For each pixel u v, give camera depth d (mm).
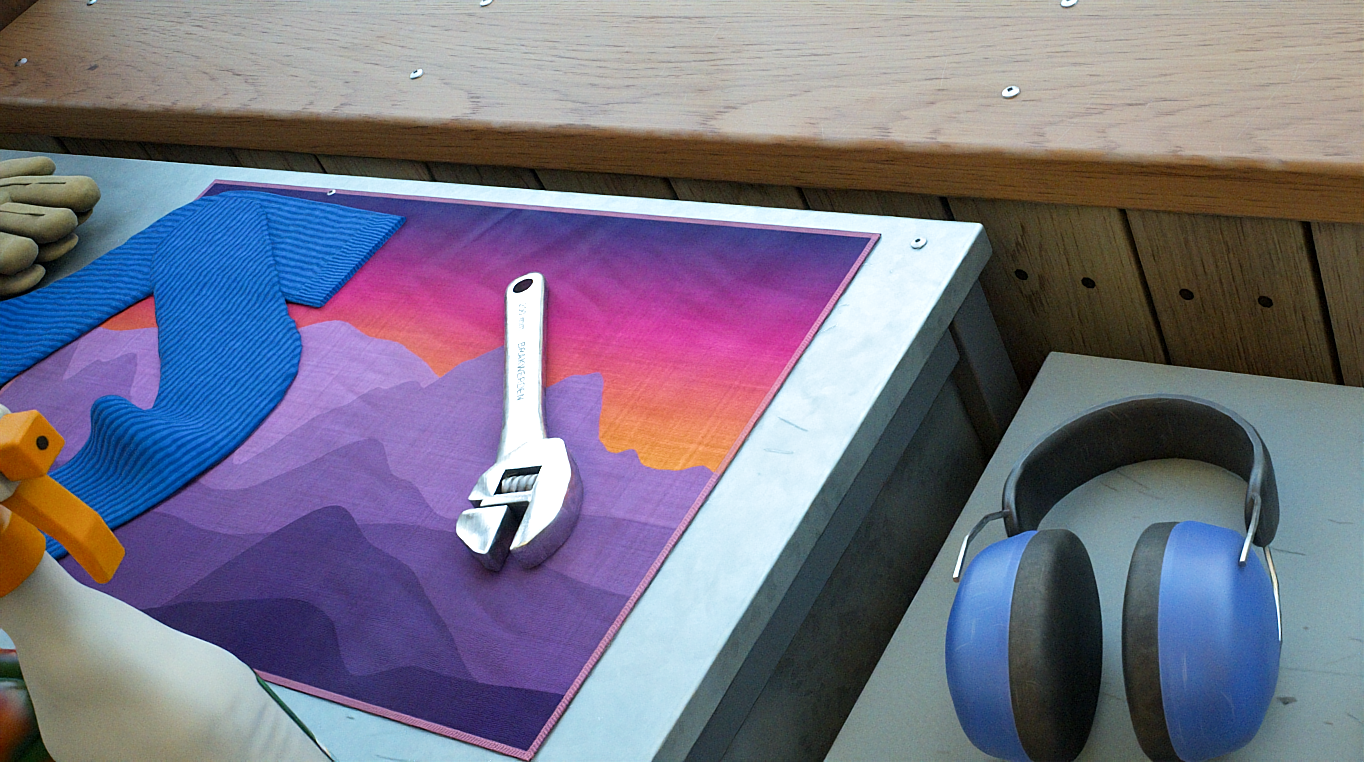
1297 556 730
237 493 856
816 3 985
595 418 810
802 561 728
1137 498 781
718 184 981
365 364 901
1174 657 621
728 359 811
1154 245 858
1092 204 829
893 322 795
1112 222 860
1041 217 881
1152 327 905
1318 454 766
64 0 1357
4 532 571
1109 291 899
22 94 1249
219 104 1135
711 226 893
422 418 852
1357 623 697
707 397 796
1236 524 752
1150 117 811
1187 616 625
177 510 861
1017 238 901
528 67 1038
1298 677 688
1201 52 835
